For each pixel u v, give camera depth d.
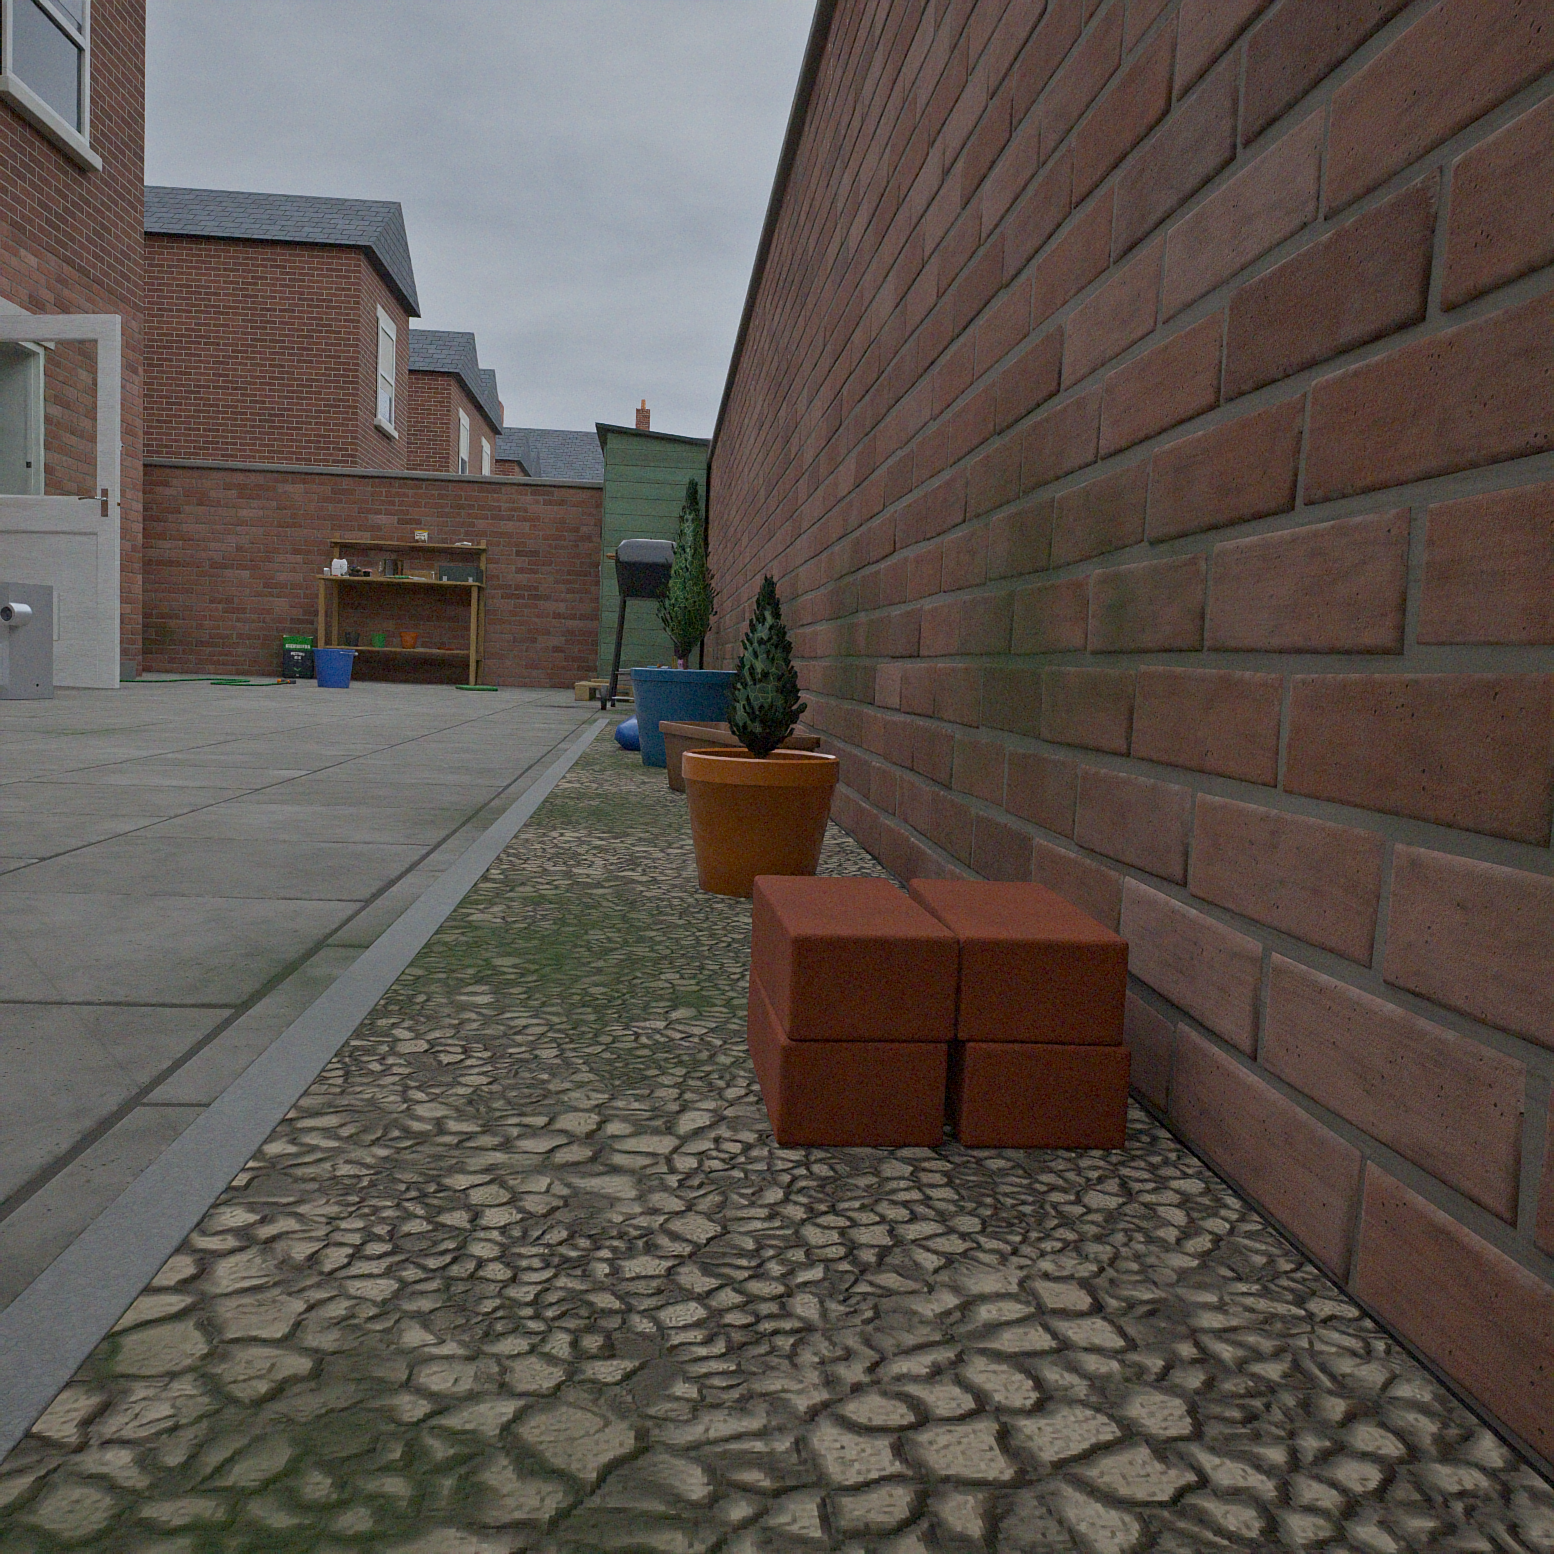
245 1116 0.796
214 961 1.183
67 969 1.132
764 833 1.601
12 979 1.092
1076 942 0.795
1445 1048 0.555
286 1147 0.754
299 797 2.493
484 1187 0.710
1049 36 1.208
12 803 2.225
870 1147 0.794
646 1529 0.436
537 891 1.606
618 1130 0.805
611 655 9.910
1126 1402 0.525
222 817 2.160
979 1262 0.645
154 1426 0.480
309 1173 0.718
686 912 1.513
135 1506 0.435
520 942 1.318
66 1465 0.455
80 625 7.203
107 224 8.939
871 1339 0.566
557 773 3.206
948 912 0.865
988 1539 0.438
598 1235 0.657
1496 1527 0.454
